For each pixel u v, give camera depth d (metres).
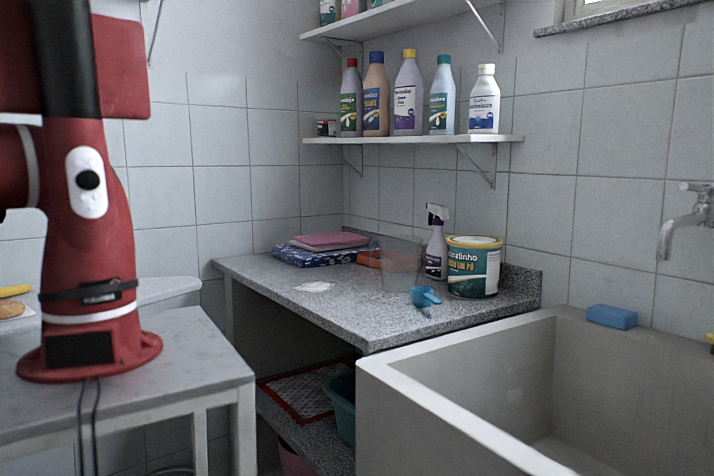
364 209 2.020
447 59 1.440
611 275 1.226
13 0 0.795
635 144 1.155
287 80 1.931
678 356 1.033
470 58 1.514
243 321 1.857
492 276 1.344
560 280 1.336
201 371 0.843
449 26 1.570
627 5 1.187
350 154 2.063
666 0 1.067
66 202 0.819
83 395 0.761
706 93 1.040
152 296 1.413
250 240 1.929
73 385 0.801
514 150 1.413
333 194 2.109
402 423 0.854
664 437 1.072
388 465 0.898
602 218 1.230
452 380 1.067
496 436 0.725
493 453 0.695
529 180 1.383
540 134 1.344
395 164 1.836
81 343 0.830
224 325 1.918
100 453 1.739
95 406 0.729
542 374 1.244
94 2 1.560
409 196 1.789
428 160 1.693
